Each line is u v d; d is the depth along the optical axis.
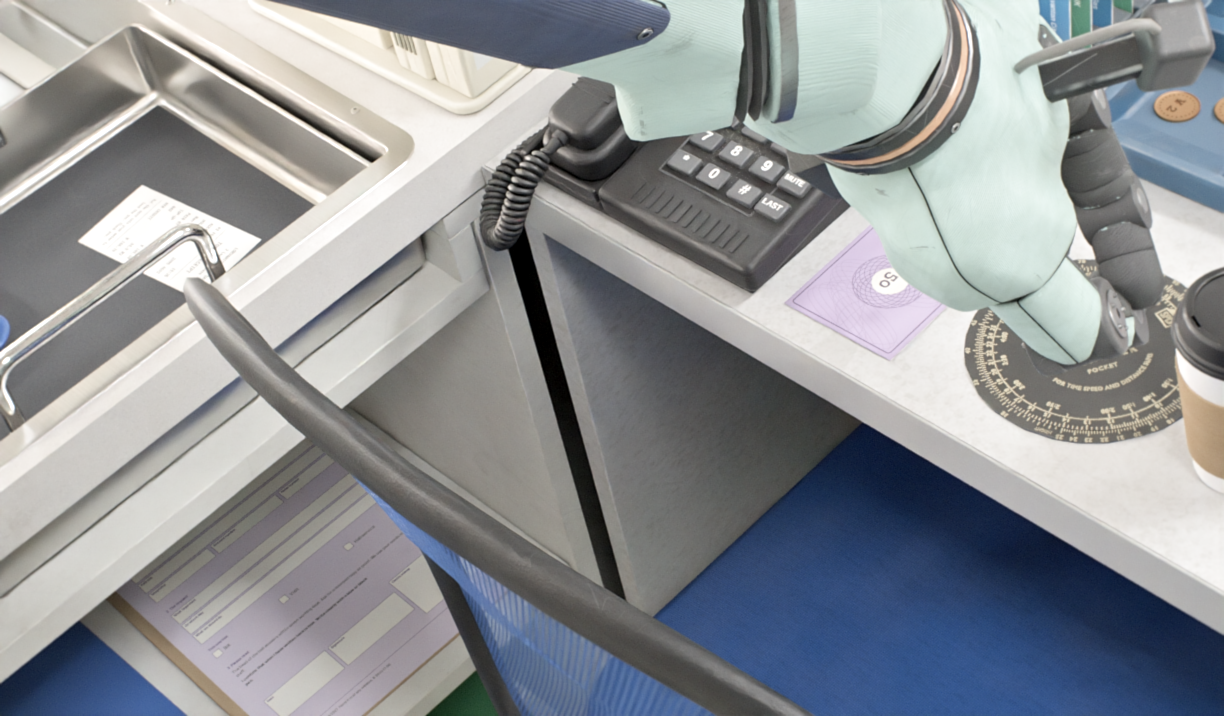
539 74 1.265
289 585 1.557
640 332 1.388
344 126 1.268
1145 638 1.280
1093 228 0.737
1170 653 1.270
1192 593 0.972
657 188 1.161
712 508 1.550
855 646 1.312
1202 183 1.110
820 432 1.613
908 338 1.093
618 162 1.187
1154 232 1.116
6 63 1.509
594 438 1.410
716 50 0.481
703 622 1.351
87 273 1.327
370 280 1.273
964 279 0.623
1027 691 1.269
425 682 1.480
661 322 1.400
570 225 1.209
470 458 1.548
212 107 1.388
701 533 1.555
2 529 1.116
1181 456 1.012
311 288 1.200
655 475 1.477
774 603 1.348
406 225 1.233
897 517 1.377
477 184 1.261
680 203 1.149
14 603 1.182
